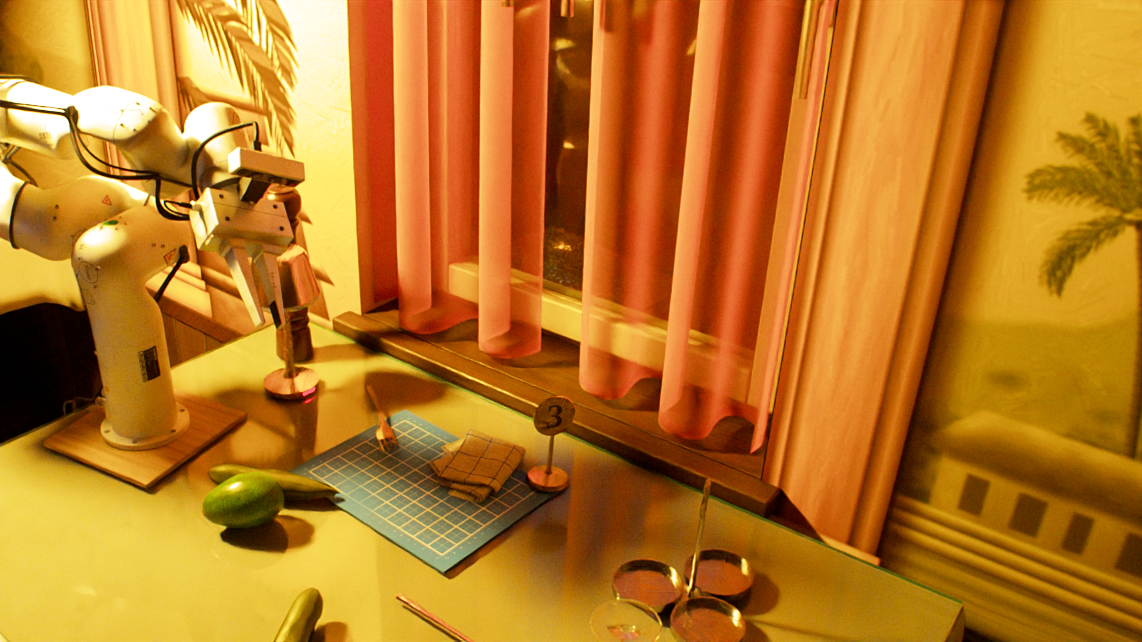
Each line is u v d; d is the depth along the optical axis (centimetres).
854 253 111.9
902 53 100.6
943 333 108.7
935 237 105.5
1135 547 103.4
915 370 112.3
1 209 123.4
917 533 119.6
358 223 162.4
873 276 111.5
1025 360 104.1
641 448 136.7
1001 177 99.0
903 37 99.9
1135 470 100.6
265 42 160.1
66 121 113.3
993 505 112.2
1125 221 93.0
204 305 200.5
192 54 173.4
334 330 169.0
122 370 127.9
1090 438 102.5
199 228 110.8
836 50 104.7
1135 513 102.2
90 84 198.7
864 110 105.2
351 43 148.9
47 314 251.6
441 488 129.4
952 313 107.3
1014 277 101.7
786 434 126.2
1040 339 102.3
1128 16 86.5
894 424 116.4
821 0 112.0
